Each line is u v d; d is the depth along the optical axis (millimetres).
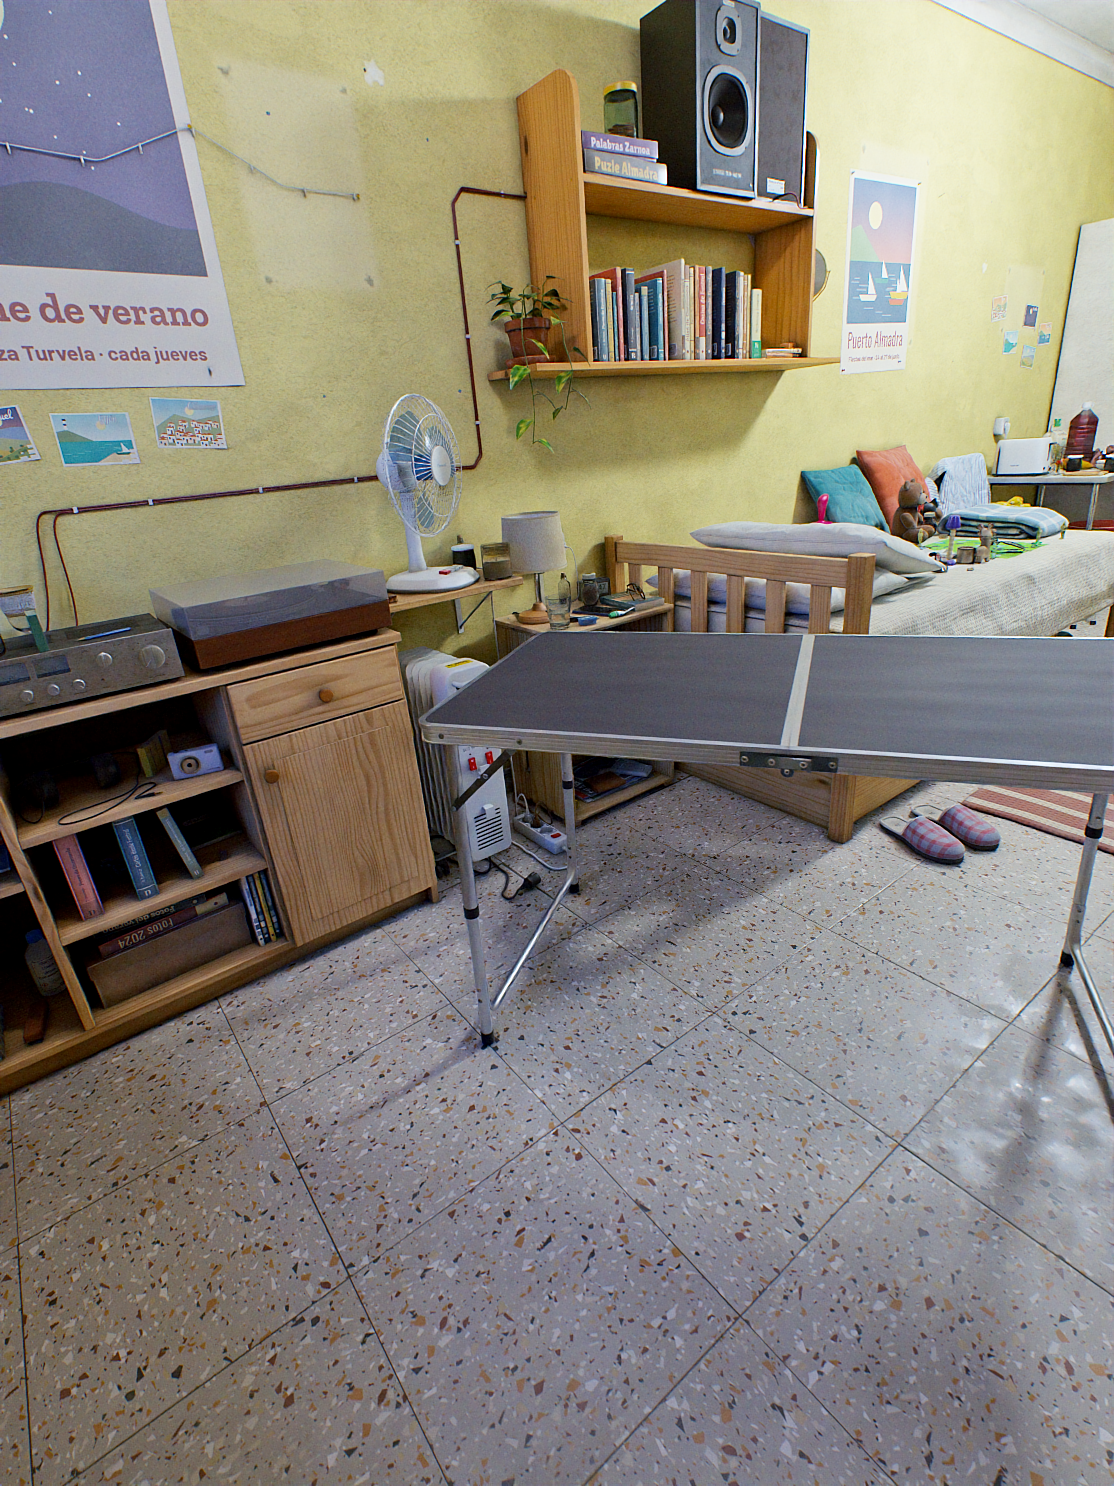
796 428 2949
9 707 1289
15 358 1468
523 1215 1150
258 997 1667
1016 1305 982
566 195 1891
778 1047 1415
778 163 2247
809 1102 1297
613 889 1947
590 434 2355
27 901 1718
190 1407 951
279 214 1679
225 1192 1228
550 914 1767
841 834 2049
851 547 2089
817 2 2452
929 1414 884
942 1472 835
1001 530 2923
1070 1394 891
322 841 1687
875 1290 1013
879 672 1260
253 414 1754
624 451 2455
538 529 2022
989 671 1220
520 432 1897
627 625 2414
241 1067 1479
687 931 1761
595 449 2382
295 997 1657
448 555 2163
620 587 2517
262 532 1835
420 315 1931
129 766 1640
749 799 2346
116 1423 941
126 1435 929
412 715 2026
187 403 1666
